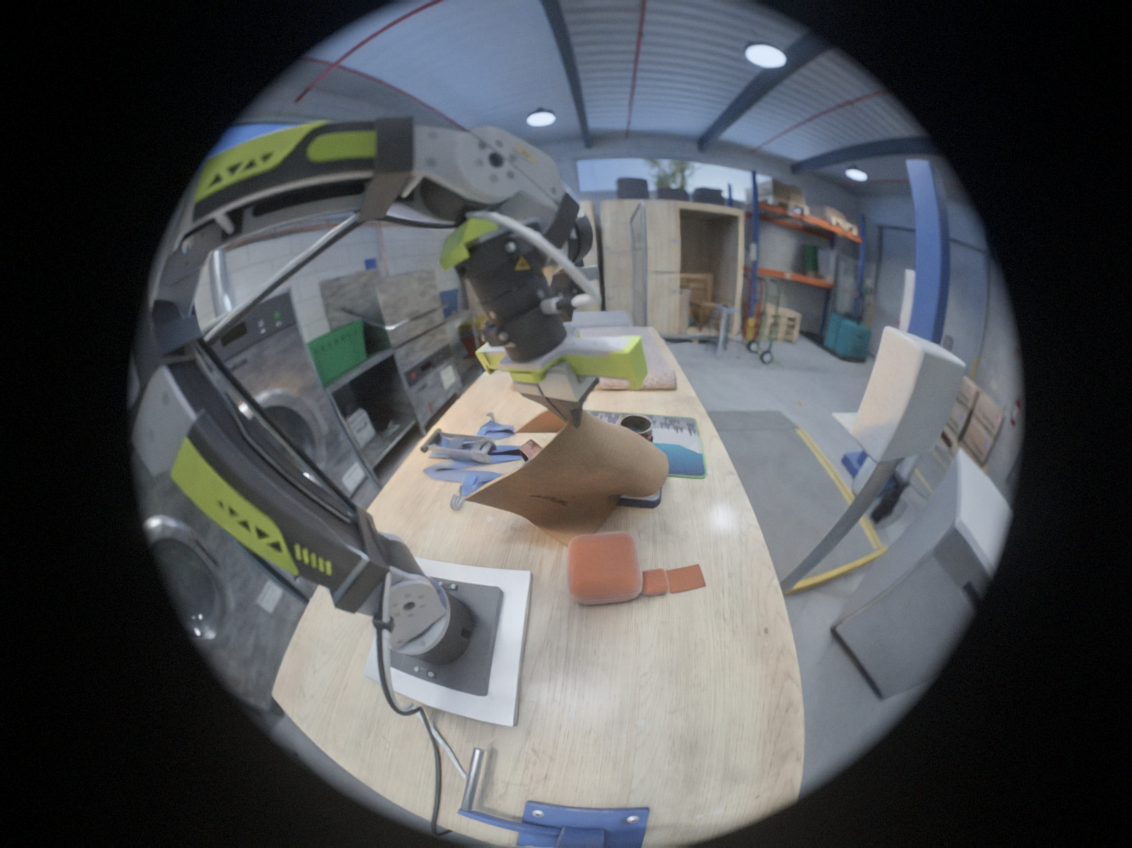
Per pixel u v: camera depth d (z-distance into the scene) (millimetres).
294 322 769
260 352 597
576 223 187
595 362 191
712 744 94
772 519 1132
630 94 1806
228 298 532
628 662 205
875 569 576
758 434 1761
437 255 3085
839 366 2915
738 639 199
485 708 149
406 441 2130
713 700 143
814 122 1053
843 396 2166
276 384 706
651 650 214
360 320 1464
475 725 134
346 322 1586
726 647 195
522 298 175
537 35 653
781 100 983
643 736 123
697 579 280
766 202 2958
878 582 443
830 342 3326
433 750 89
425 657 158
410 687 152
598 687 182
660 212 2859
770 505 1212
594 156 3547
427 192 124
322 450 958
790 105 989
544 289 185
